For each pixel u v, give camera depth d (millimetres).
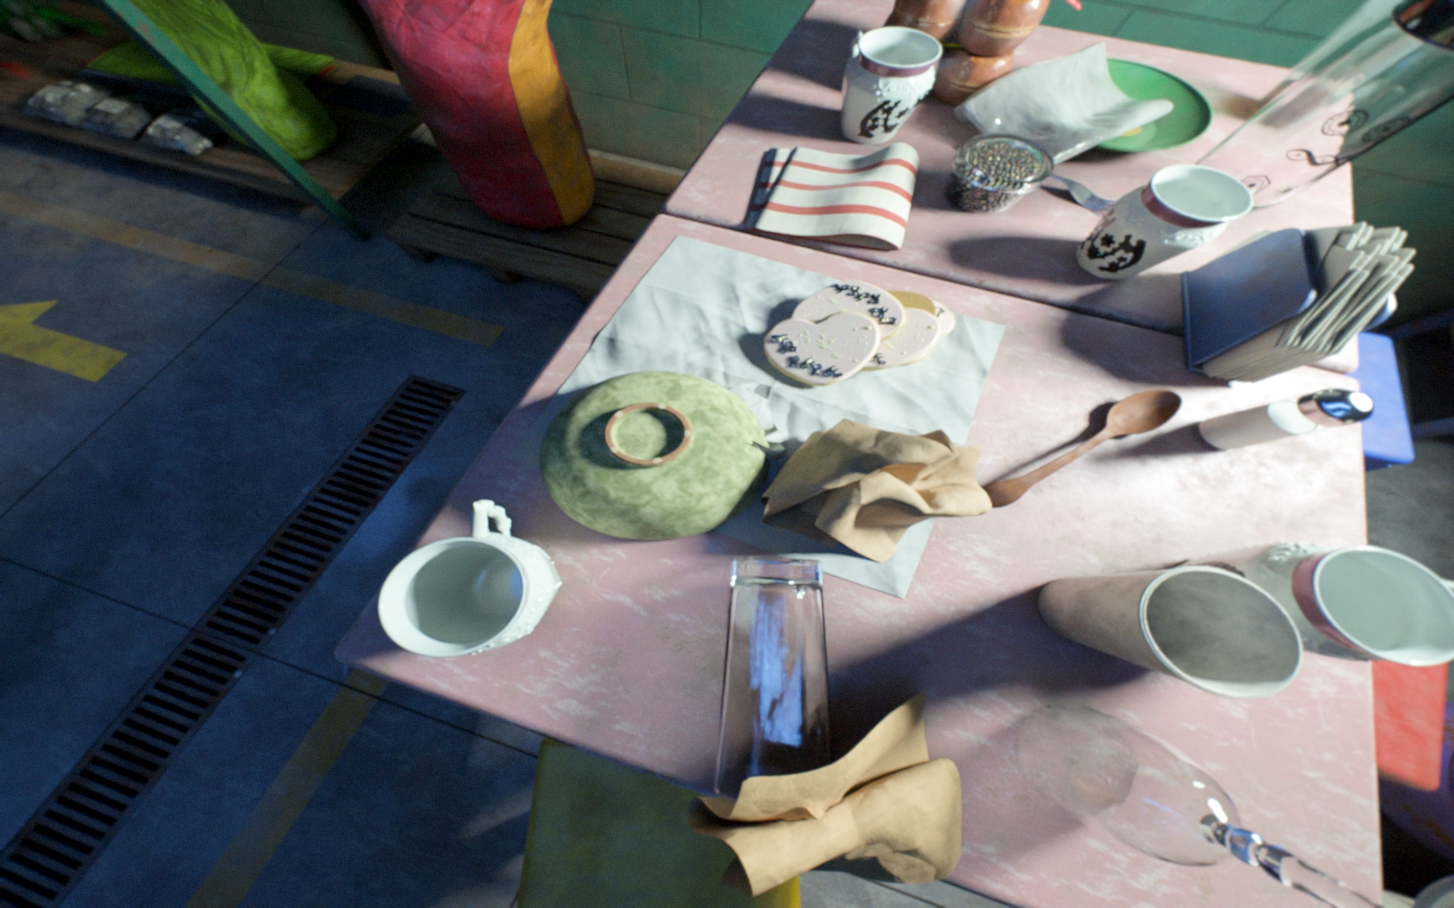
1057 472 368
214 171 1241
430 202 1285
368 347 1219
